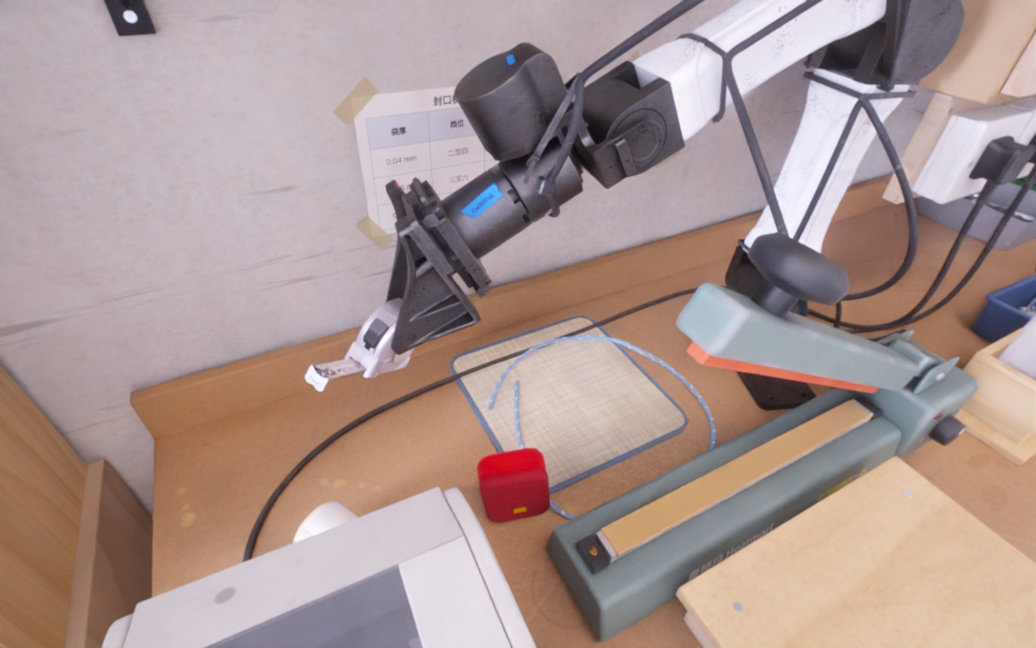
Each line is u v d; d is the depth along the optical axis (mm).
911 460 557
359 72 472
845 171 503
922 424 500
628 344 684
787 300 293
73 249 448
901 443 522
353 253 574
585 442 564
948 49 425
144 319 510
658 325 725
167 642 266
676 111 391
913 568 396
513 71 347
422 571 291
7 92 373
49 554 444
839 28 401
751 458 471
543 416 591
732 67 394
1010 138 520
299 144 484
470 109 358
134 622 282
